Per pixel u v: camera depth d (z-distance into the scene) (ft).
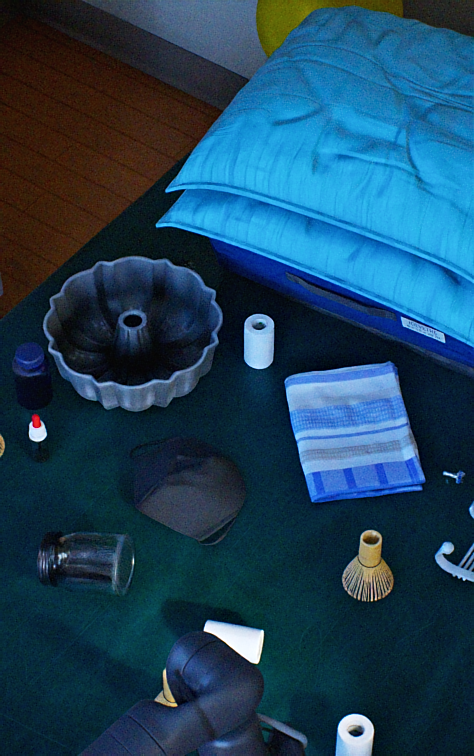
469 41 9.178
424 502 8.730
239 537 8.618
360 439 8.943
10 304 11.922
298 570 8.495
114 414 9.116
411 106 8.812
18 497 8.791
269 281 9.527
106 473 8.878
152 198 10.137
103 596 8.408
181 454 8.825
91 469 8.898
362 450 8.886
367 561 8.258
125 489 8.812
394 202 8.536
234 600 8.389
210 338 9.276
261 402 9.153
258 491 8.791
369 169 8.594
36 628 8.299
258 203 9.023
